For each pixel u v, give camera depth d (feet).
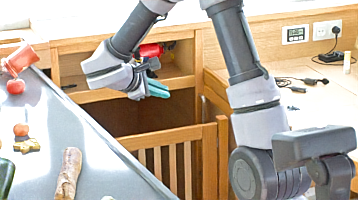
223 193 10.800
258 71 4.852
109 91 10.592
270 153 4.795
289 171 4.792
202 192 10.743
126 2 11.497
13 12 10.969
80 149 7.509
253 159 4.748
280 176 4.759
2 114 8.413
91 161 7.250
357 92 10.089
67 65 11.316
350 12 11.560
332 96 9.973
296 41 11.366
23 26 11.089
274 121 4.802
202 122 11.056
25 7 11.006
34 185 6.812
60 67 11.289
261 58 11.284
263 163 4.732
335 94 10.038
